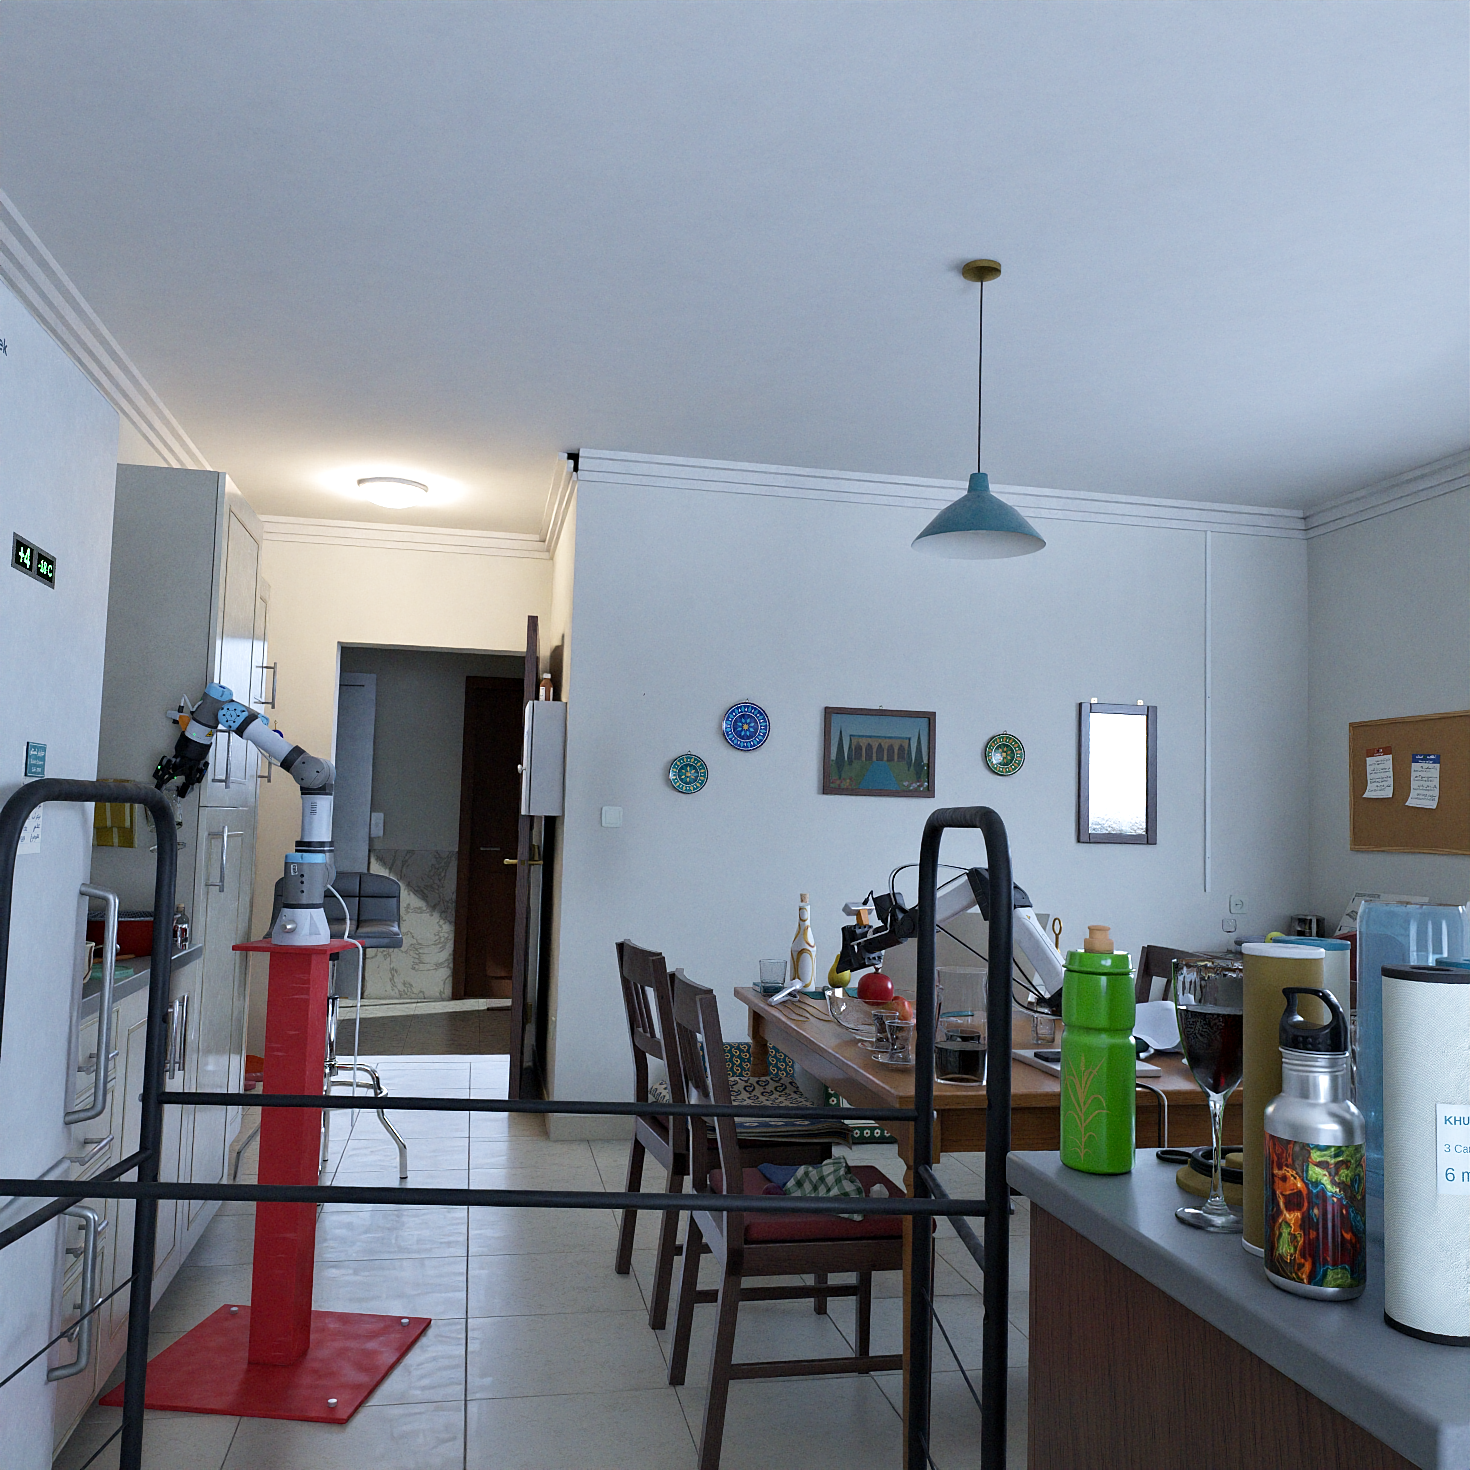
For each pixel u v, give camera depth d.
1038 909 5.340
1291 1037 0.956
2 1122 1.615
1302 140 2.653
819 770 5.189
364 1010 7.957
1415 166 2.742
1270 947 1.041
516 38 2.383
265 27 2.371
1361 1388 0.801
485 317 3.718
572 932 4.948
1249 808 5.567
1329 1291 0.920
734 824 5.104
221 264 3.408
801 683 5.198
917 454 4.954
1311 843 5.595
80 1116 1.872
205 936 3.226
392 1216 3.900
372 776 8.551
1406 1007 0.882
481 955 8.675
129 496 3.193
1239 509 5.564
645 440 4.874
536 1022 6.313
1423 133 2.614
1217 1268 0.992
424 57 2.451
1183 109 2.552
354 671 8.573
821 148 2.738
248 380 4.323
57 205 3.100
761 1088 3.595
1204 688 5.562
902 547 5.325
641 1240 3.744
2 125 2.741
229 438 5.005
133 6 2.320
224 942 3.491
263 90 2.579
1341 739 5.430
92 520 1.877
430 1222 3.854
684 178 2.883
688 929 5.039
